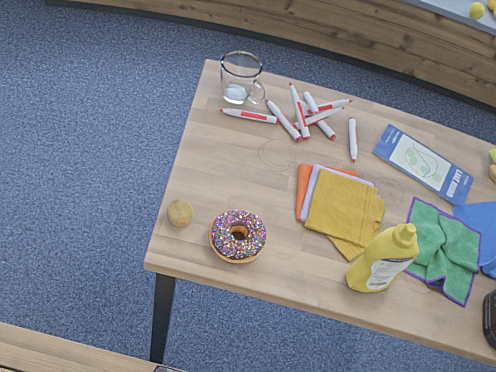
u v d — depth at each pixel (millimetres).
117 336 1718
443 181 1020
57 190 1907
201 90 1114
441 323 921
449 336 912
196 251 980
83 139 1983
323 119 1083
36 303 1764
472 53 1755
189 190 1025
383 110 1093
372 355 1671
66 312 1750
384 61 1983
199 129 1076
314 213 978
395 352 1671
